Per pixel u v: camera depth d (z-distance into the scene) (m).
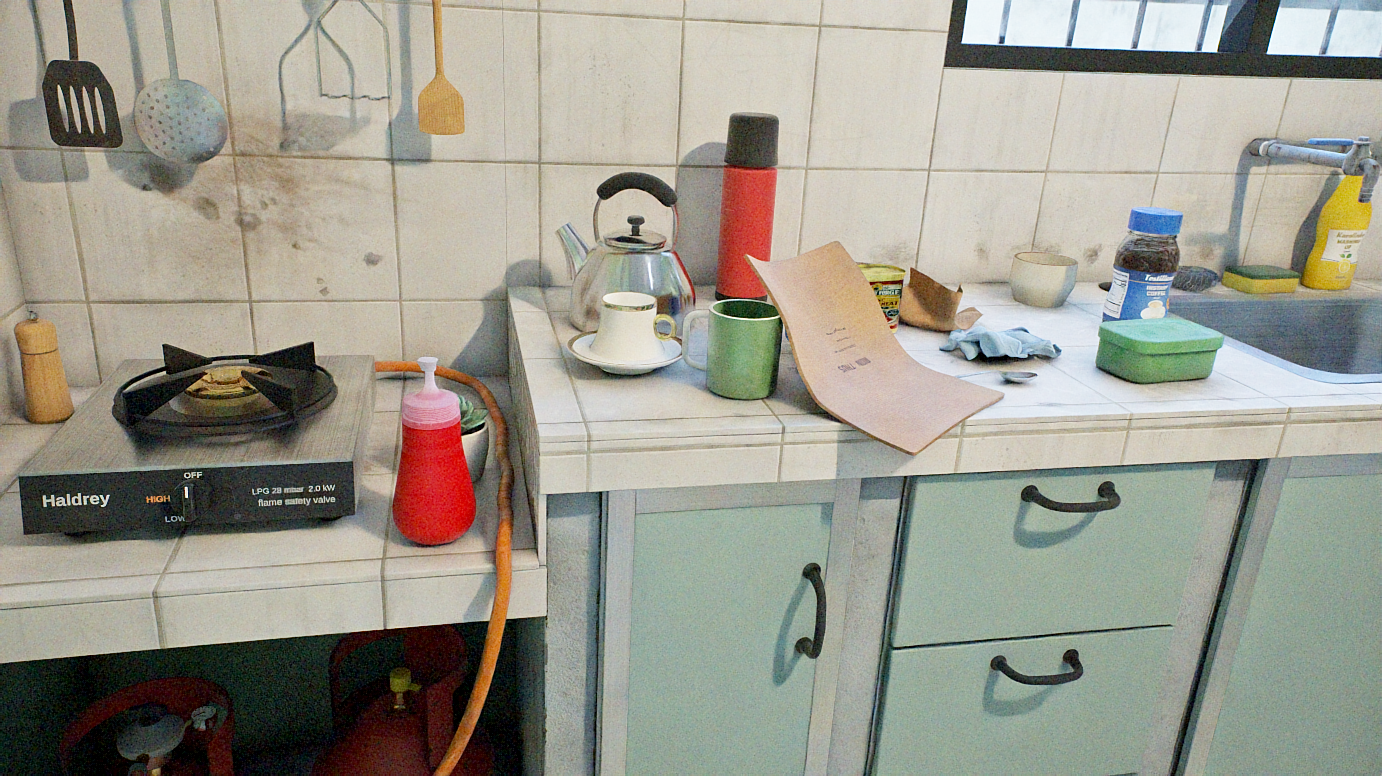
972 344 1.247
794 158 1.505
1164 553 1.207
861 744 1.236
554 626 1.082
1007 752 1.268
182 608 0.952
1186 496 1.183
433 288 1.457
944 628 1.176
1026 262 1.505
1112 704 1.277
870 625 1.174
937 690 1.208
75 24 1.206
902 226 1.582
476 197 1.425
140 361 1.273
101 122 1.295
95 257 1.349
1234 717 1.331
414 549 1.030
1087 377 1.216
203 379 1.160
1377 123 1.700
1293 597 1.277
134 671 1.577
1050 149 1.590
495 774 1.640
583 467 0.990
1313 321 1.660
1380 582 1.299
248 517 1.024
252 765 1.637
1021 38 3.186
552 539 1.044
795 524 1.081
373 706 1.478
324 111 1.344
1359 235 1.678
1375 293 1.692
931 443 1.010
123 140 1.307
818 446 1.039
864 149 1.524
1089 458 1.119
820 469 1.049
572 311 1.302
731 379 1.075
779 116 1.478
